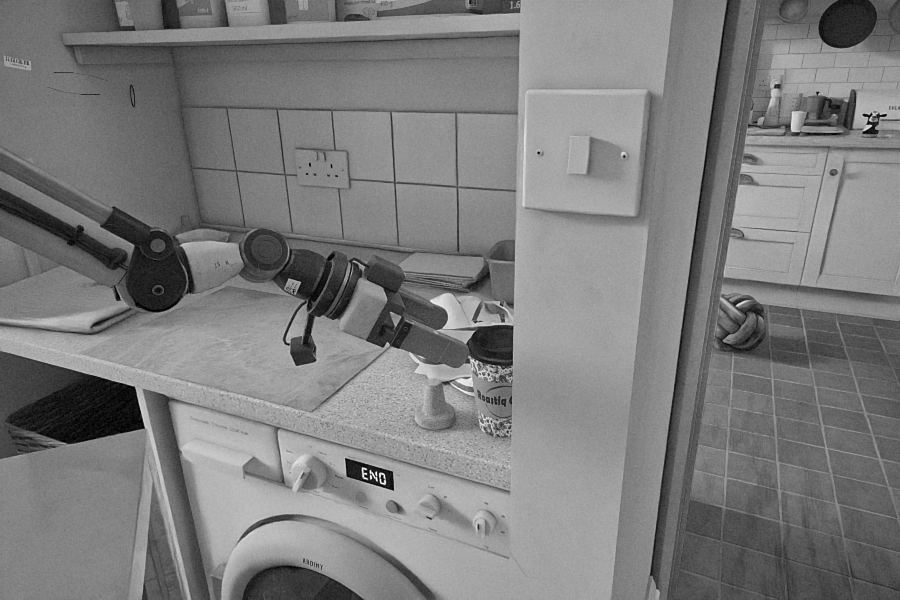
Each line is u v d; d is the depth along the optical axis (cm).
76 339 99.3
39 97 123.3
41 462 72.1
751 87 105.8
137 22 118.4
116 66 137.1
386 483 81.5
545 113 43.1
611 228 44.8
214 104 150.0
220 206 159.5
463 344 62.6
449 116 124.3
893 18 307.2
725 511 187.5
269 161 147.6
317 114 137.4
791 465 207.8
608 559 55.5
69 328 100.8
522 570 60.4
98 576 56.0
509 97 118.9
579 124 42.3
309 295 59.9
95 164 135.7
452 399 79.4
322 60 131.1
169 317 106.6
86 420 134.4
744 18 97.2
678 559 145.2
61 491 67.1
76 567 57.1
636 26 39.6
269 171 148.7
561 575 58.5
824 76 333.1
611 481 52.4
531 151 44.4
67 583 55.4
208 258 55.1
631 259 45.0
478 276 116.3
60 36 125.5
